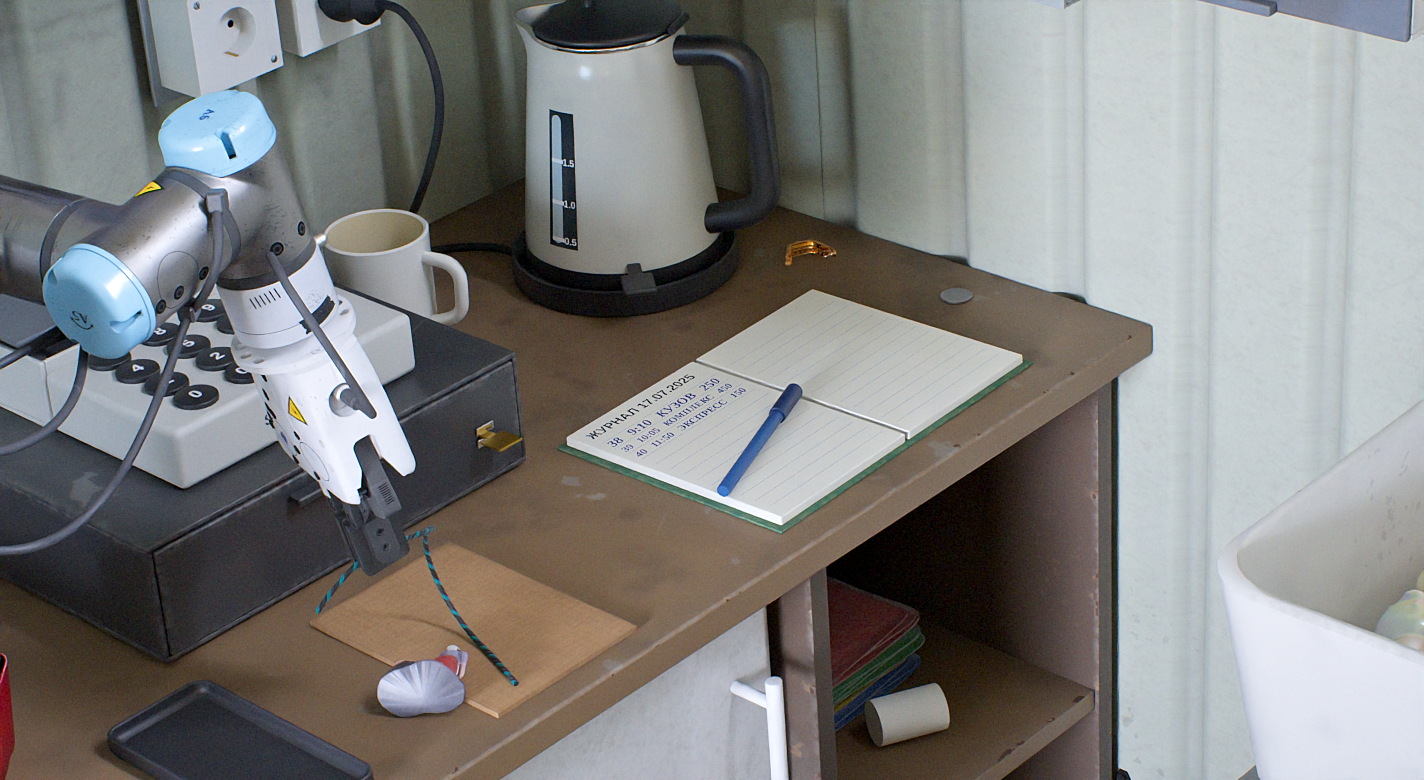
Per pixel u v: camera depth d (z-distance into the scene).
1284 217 2.213
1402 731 1.786
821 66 2.477
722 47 2.345
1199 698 2.483
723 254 2.451
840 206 2.537
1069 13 2.290
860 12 2.420
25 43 2.237
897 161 2.457
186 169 1.705
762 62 2.352
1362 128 2.136
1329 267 2.218
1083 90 2.308
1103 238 2.340
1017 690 2.507
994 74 2.350
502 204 2.608
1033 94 2.331
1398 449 1.981
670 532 2.117
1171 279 2.310
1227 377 2.311
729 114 2.582
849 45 2.446
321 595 2.075
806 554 2.091
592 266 2.403
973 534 2.526
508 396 2.174
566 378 2.325
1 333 2.109
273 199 1.728
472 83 2.582
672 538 2.110
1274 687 1.843
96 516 2.003
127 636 2.025
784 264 2.472
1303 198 2.195
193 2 2.269
